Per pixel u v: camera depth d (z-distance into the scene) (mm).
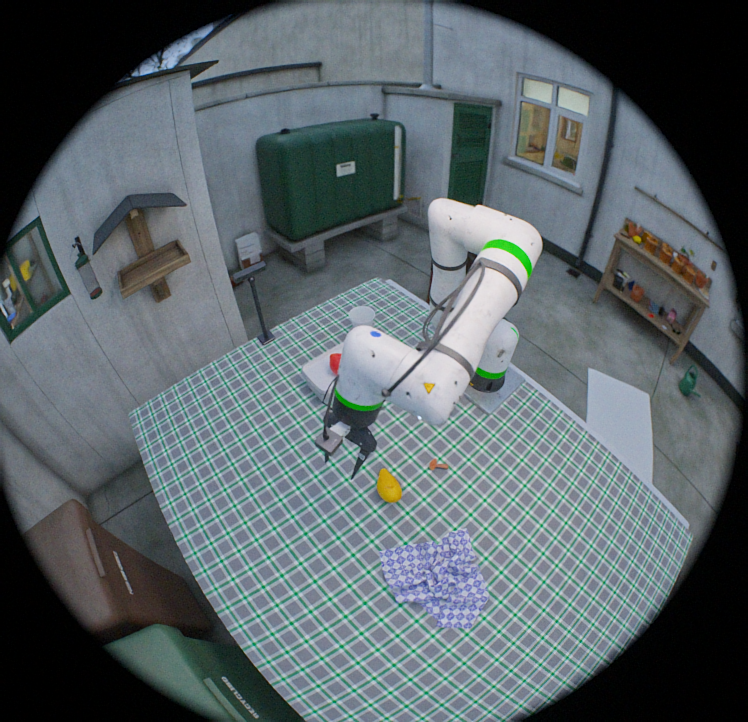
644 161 2003
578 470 966
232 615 703
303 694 555
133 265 1278
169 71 770
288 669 607
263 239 3509
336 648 659
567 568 753
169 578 1260
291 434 1099
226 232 3156
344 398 669
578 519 853
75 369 1330
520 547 823
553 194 3234
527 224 684
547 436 1063
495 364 1077
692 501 1537
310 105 2728
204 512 909
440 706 520
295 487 978
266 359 1319
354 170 2841
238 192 2952
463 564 795
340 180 2827
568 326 2817
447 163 3219
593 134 2315
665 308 2675
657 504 823
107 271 1223
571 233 3335
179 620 996
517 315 2901
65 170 766
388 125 2732
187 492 948
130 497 1791
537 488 942
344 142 2568
